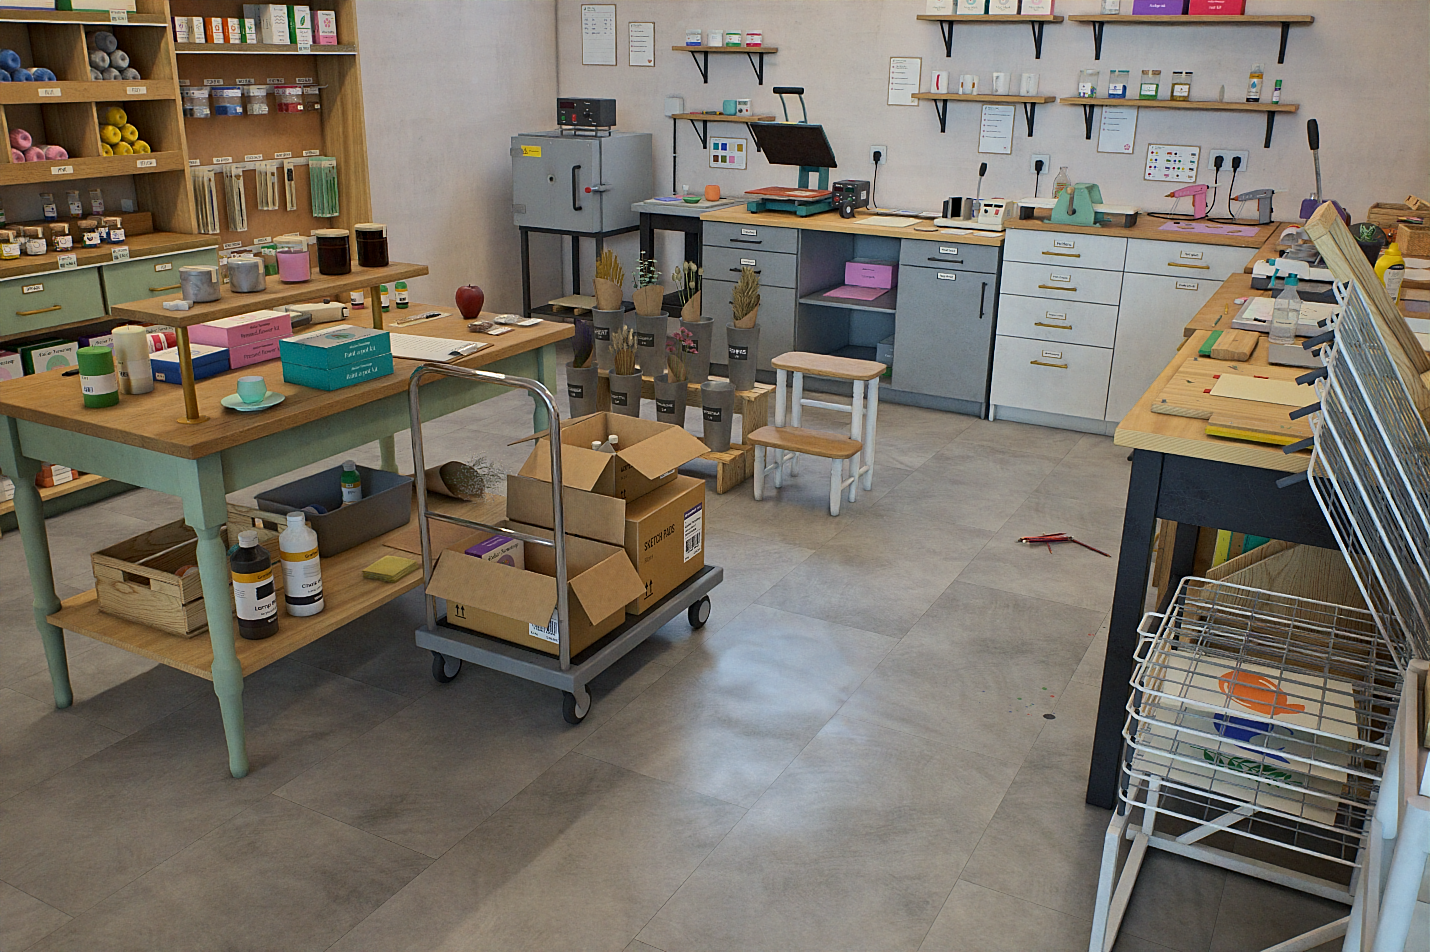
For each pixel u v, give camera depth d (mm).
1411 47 4846
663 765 2776
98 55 4129
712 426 4450
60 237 4084
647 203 6107
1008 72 5608
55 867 2401
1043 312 5156
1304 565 2681
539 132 6316
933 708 3037
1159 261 4876
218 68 4831
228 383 2789
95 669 3157
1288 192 5202
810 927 2271
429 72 5879
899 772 2765
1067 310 5106
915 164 5940
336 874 2394
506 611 2852
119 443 2562
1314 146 4007
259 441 2585
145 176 4554
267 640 2774
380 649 3286
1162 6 5070
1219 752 1903
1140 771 2028
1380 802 1607
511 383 2653
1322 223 2279
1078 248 5012
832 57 5984
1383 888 1516
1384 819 1606
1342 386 1669
